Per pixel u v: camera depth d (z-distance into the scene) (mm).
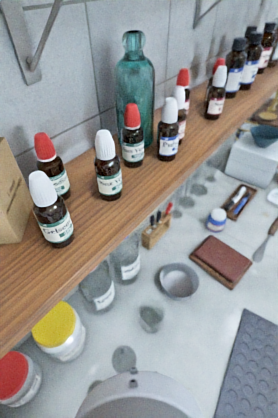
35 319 223
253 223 710
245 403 418
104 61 361
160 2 396
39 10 262
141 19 380
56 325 419
